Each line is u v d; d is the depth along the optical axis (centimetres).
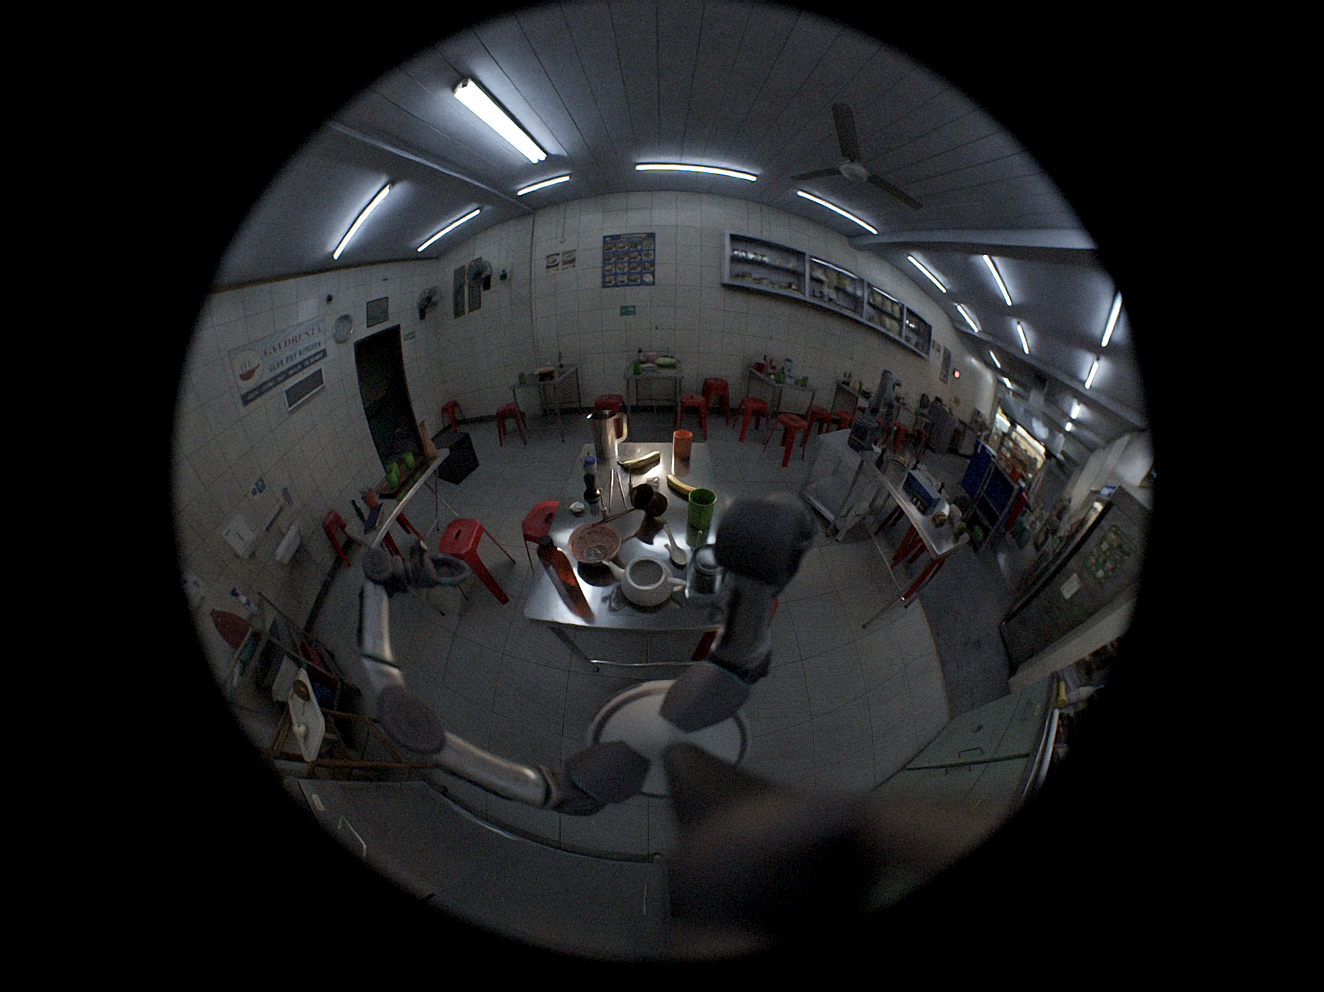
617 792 10.9
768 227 190.2
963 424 294.8
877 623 101.5
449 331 256.4
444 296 216.2
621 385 334.4
